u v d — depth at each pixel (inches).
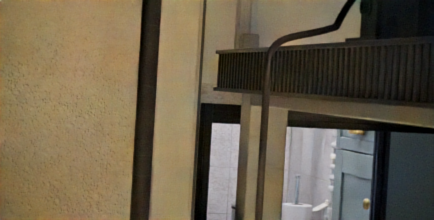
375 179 129.63
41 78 72.52
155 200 73.71
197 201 83.05
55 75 72.69
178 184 73.99
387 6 38.47
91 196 73.40
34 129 72.52
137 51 73.73
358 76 34.15
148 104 62.73
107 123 73.47
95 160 73.38
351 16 84.45
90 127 73.25
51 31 72.56
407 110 34.67
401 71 30.89
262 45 82.88
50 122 72.72
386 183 129.76
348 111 39.70
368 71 33.29
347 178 149.65
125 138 73.74
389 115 36.05
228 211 208.83
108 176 73.59
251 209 52.58
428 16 38.56
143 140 62.75
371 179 130.68
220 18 82.06
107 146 73.52
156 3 62.68
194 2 73.84
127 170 73.83
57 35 72.64
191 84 73.96
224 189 208.55
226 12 82.15
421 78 29.57
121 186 73.78
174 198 73.96
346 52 35.20
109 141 73.53
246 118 52.95
